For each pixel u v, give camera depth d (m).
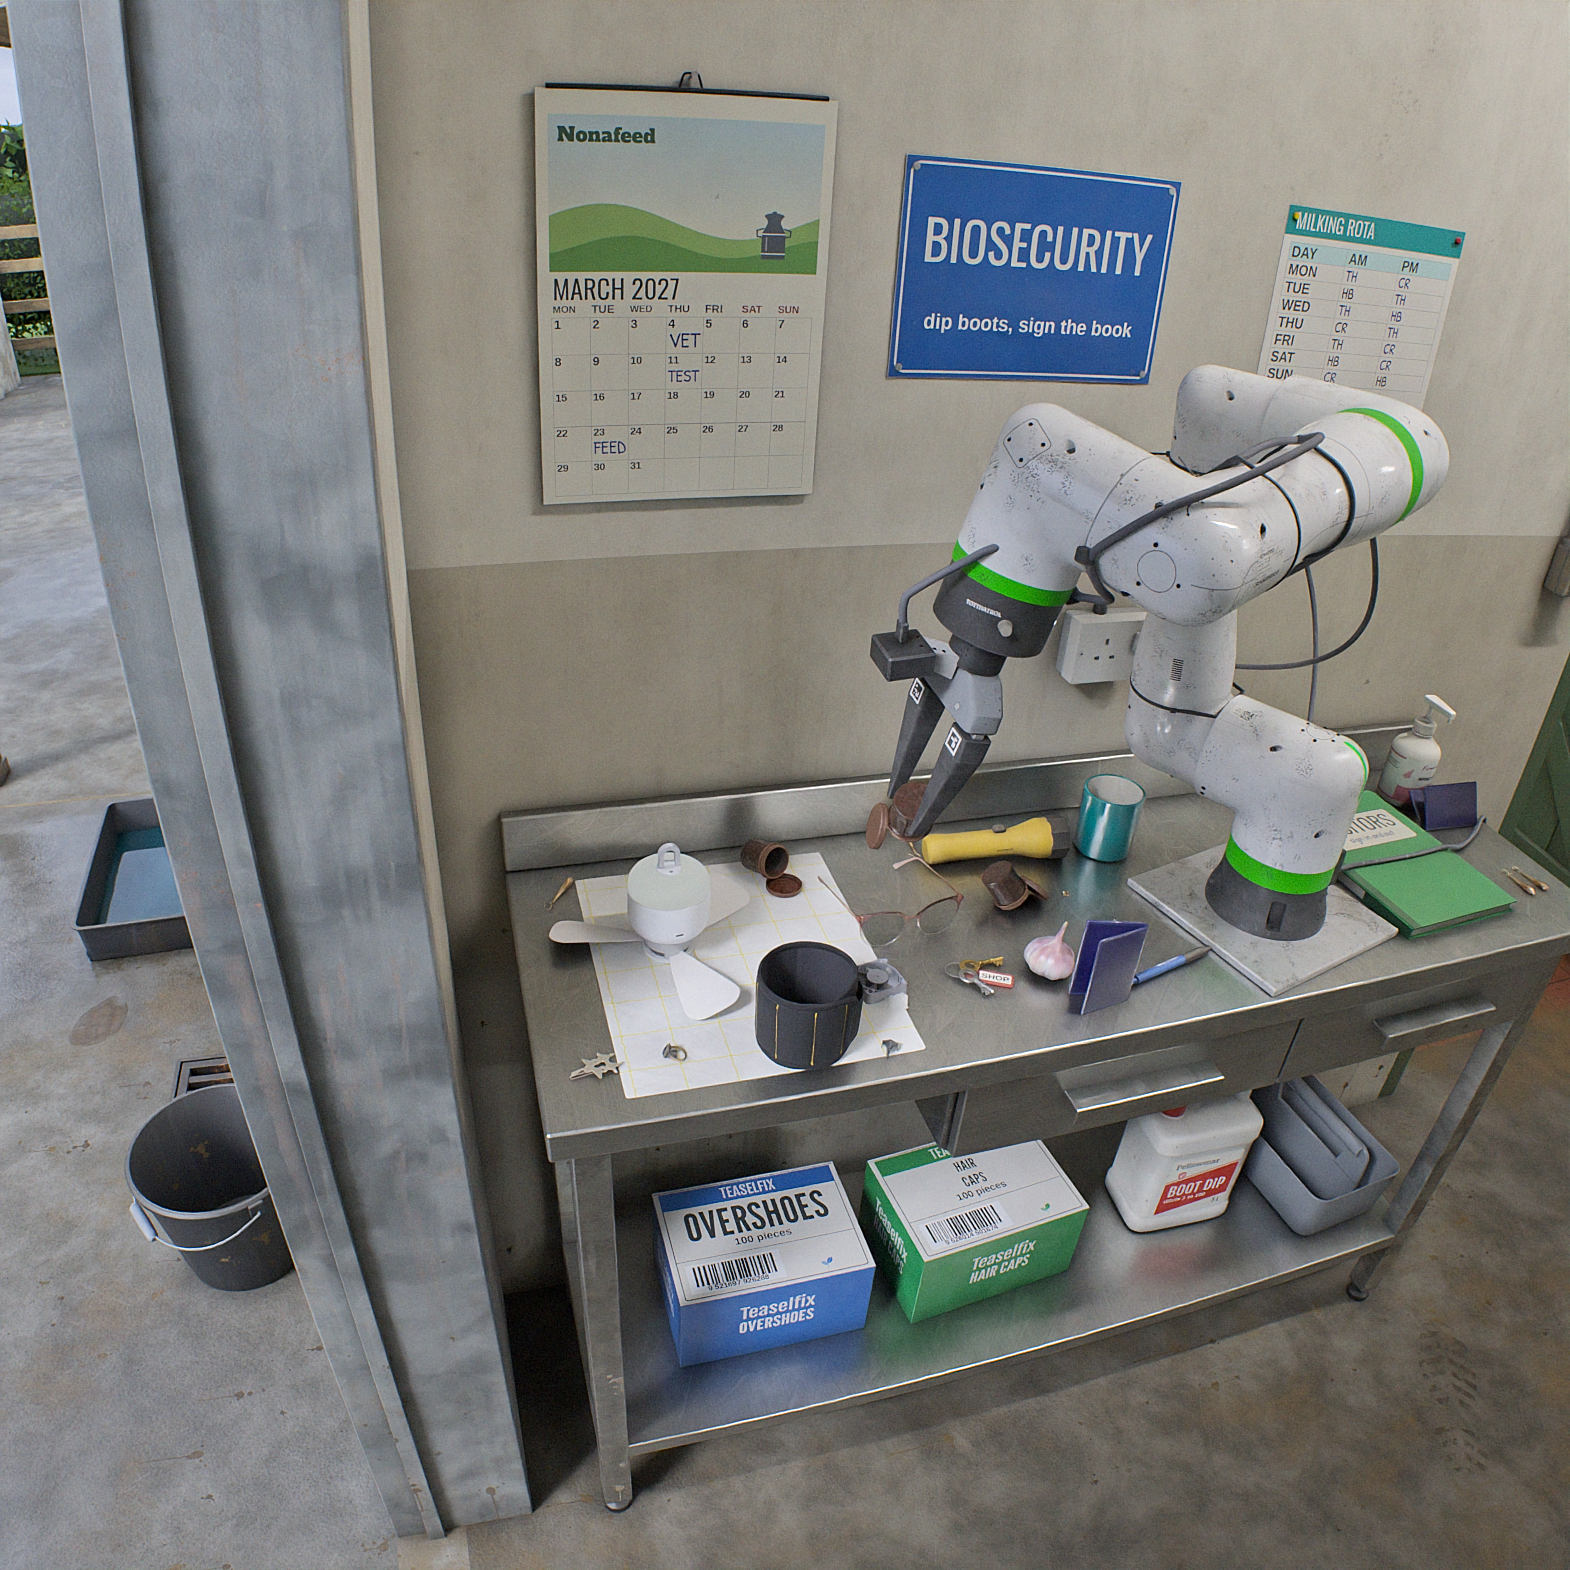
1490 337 1.436
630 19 0.992
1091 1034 1.223
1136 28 1.112
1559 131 1.298
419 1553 1.481
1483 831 1.634
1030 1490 1.617
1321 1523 1.561
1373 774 1.769
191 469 0.733
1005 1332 1.650
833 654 1.414
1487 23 1.198
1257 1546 1.533
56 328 0.662
